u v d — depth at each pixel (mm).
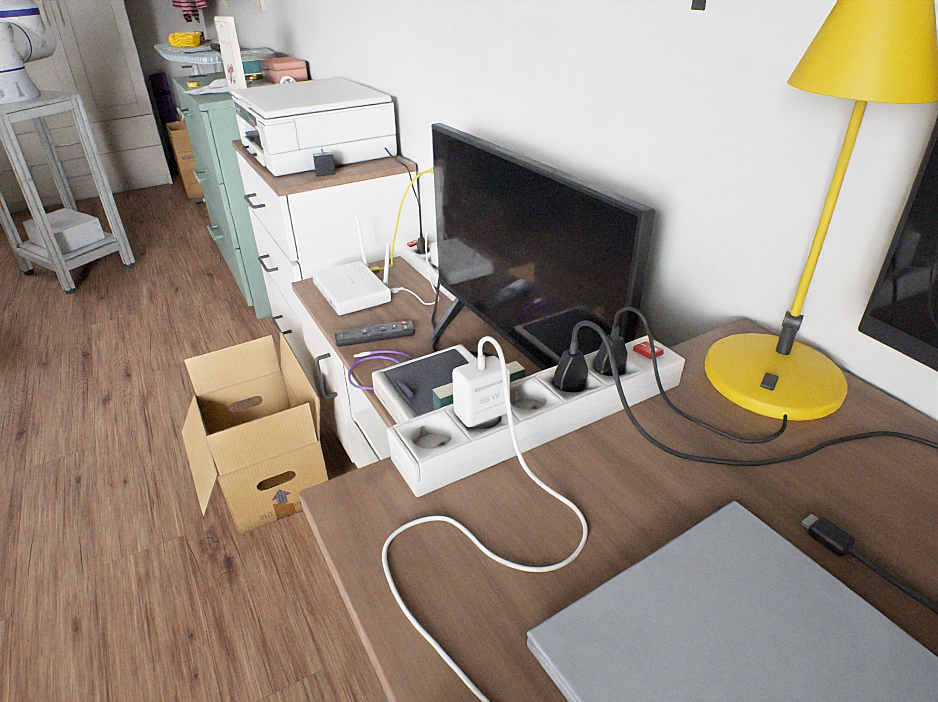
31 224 2515
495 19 1059
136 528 1415
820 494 506
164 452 1642
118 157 3523
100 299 2432
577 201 778
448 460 510
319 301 1364
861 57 412
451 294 1343
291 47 2246
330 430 1712
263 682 1099
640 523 486
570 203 792
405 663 391
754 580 415
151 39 3793
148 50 3815
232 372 1548
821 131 612
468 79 1201
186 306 2361
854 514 486
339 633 1185
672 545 443
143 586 1277
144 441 1682
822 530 460
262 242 1841
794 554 432
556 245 849
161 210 3339
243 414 1627
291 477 1550
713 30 687
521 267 951
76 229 2485
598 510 499
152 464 1602
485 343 1201
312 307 1341
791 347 647
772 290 726
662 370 610
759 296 746
